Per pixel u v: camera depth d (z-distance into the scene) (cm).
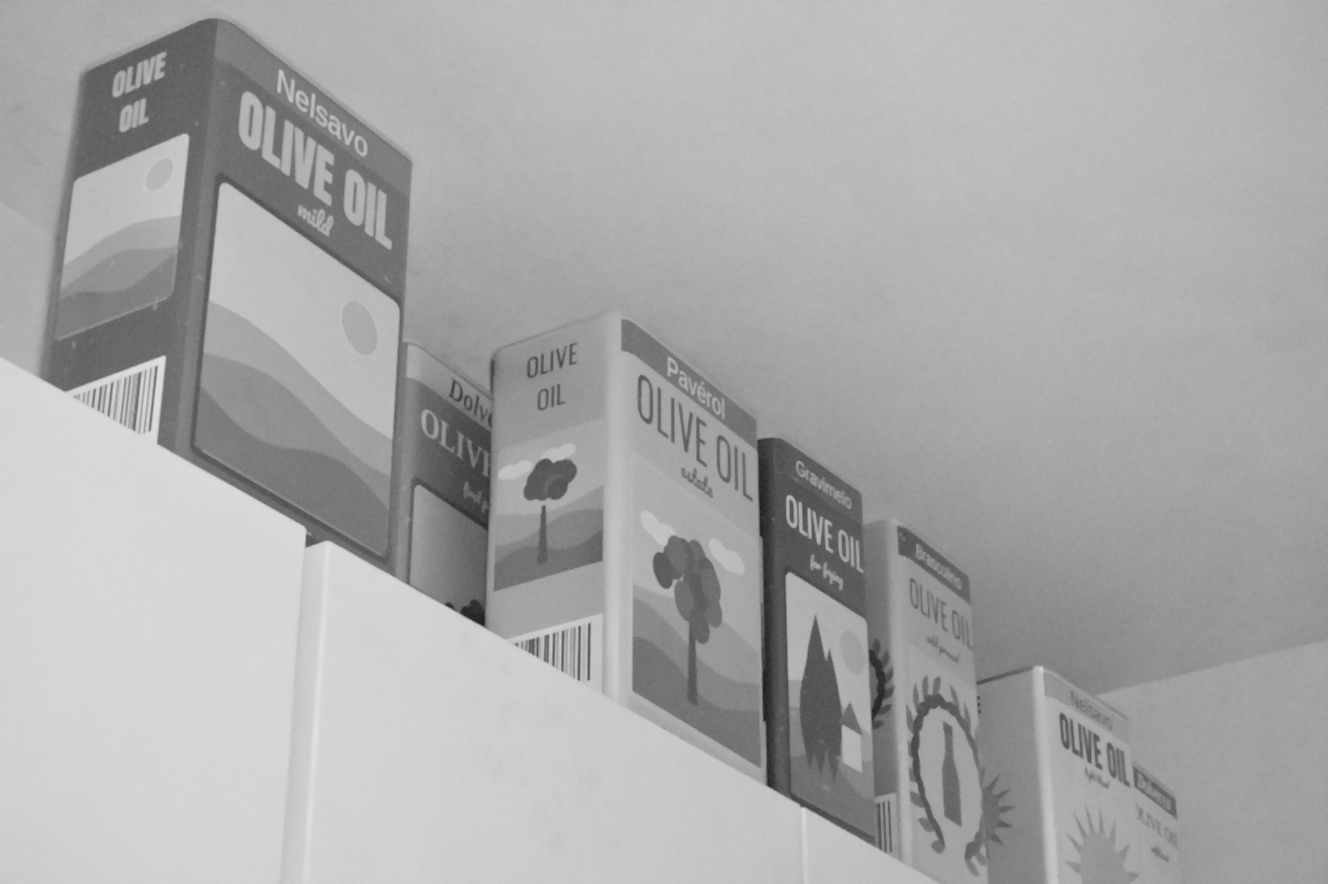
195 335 111.4
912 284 153.0
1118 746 183.8
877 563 164.4
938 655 164.6
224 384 112.0
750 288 153.4
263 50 120.9
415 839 107.2
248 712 100.6
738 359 160.6
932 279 152.5
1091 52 133.4
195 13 130.5
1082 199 145.2
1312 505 178.0
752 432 151.2
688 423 144.8
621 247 149.4
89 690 93.7
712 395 148.1
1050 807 173.5
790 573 151.7
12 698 90.5
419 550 139.7
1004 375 162.4
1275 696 198.1
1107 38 132.3
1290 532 181.6
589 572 135.5
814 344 159.0
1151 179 143.4
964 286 153.2
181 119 117.0
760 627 146.0
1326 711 195.3
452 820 109.7
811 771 147.4
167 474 100.4
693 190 144.3
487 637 115.4
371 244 124.3
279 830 100.3
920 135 139.8
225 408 111.6
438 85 135.8
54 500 94.9
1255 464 172.7
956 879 158.3
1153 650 199.3
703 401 147.0
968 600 170.8
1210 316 156.2
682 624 138.4
